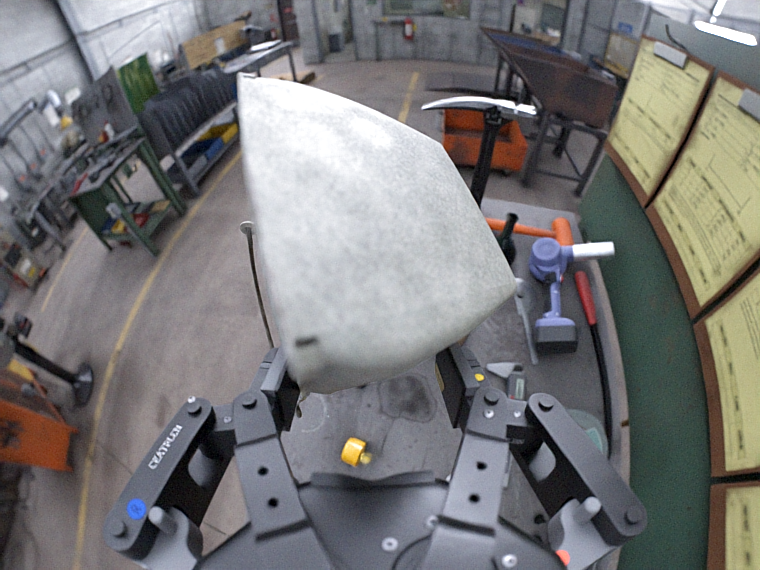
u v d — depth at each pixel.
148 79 2.810
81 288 1.768
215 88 2.156
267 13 6.075
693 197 0.248
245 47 7.159
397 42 4.515
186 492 0.050
